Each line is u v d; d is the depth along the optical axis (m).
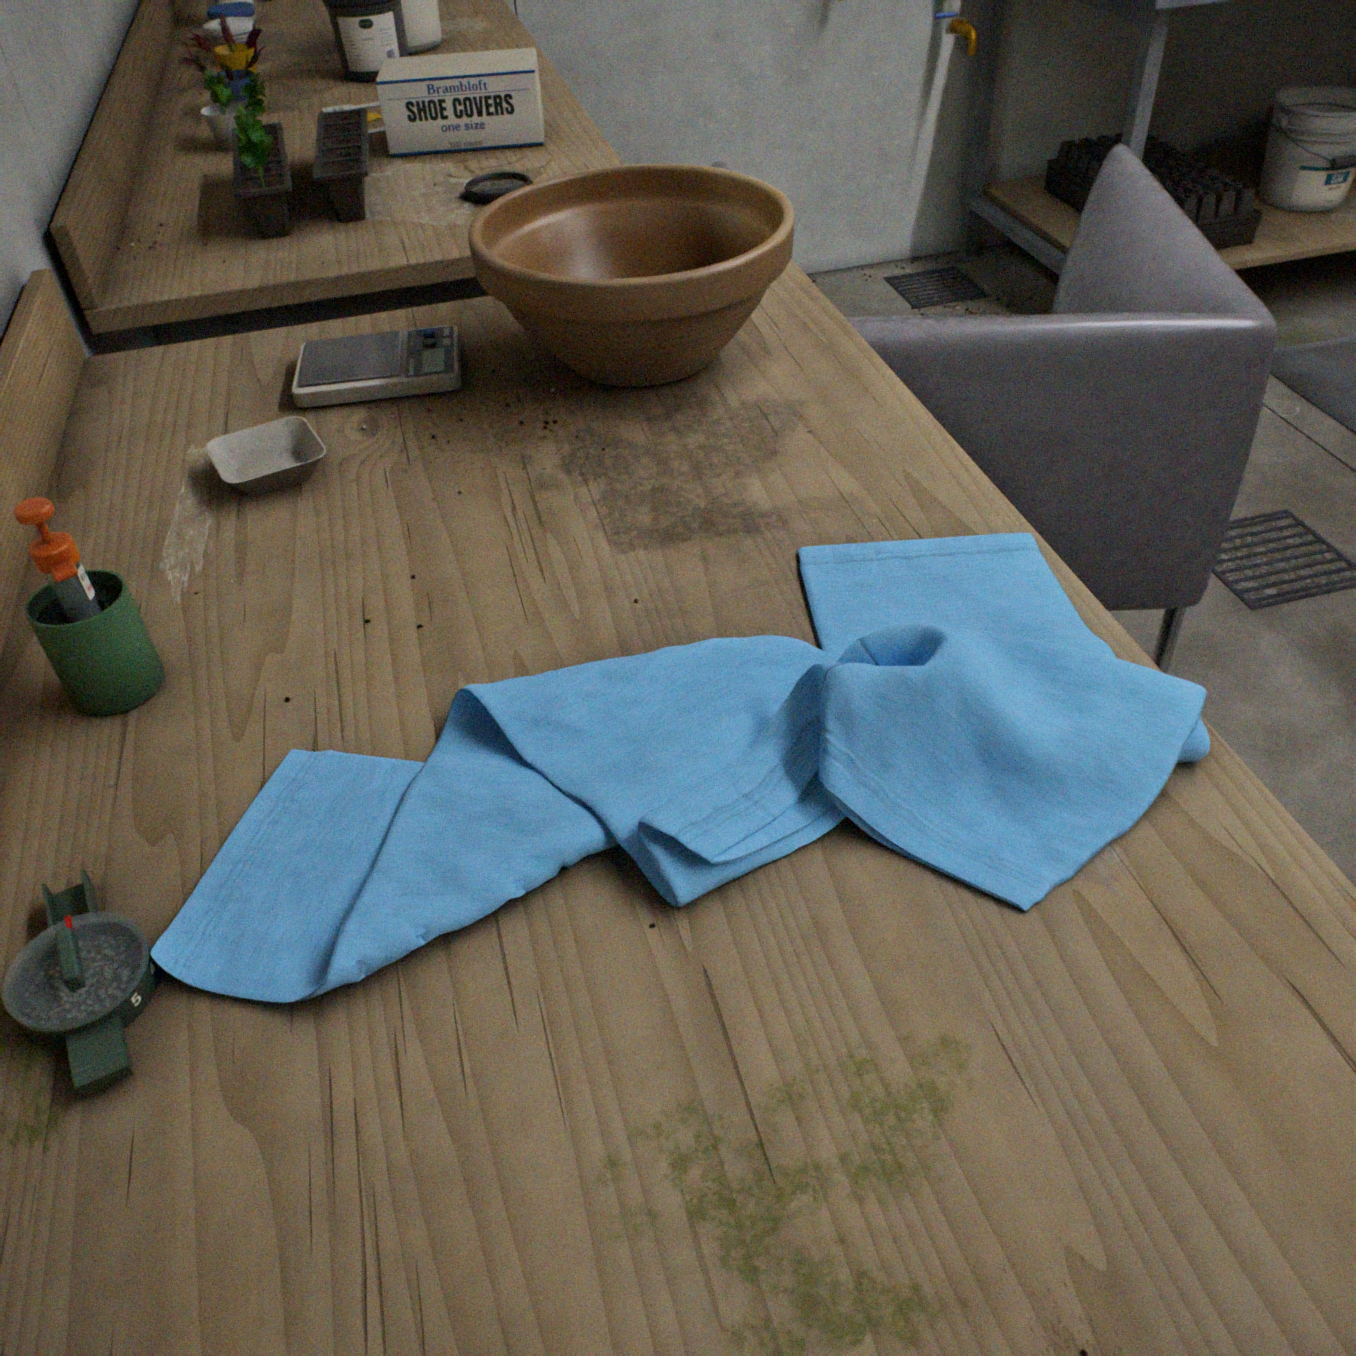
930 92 3.131
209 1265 0.492
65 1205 0.514
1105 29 3.145
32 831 0.684
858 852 0.642
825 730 0.652
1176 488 1.539
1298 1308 0.459
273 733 0.738
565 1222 0.498
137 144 1.651
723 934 0.606
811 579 0.823
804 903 0.618
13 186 1.151
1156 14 2.373
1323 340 2.912
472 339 1.156
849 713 0.649
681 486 0.933
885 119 3.145
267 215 1.370
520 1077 0.550
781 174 3.167
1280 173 2.998
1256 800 0.657
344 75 1.943
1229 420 1.477
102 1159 0.529
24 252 1.142
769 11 2.902
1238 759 0.681
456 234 1.373
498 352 1.132
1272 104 3.408
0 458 0.881
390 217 1.426
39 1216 0.511
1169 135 3.386
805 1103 0.533
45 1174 0.525
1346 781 1.811
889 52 3.038
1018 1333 0.457
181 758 0.725
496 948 0.606
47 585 0.741
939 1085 0.537
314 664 0.788
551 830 0.638
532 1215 0.501
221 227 1.428
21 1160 0.531
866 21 2.976
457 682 0.766
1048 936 0.595
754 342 1.121
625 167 1.124
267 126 1.537
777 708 0.723
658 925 0.612
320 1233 0.499
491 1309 0.473
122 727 0.749
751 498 0.915
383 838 0.661
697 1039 0.561
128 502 0.956
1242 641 2.071
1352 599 2.144
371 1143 0.529
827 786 0.643
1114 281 1.642
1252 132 3.448
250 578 0.867
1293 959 0.578
